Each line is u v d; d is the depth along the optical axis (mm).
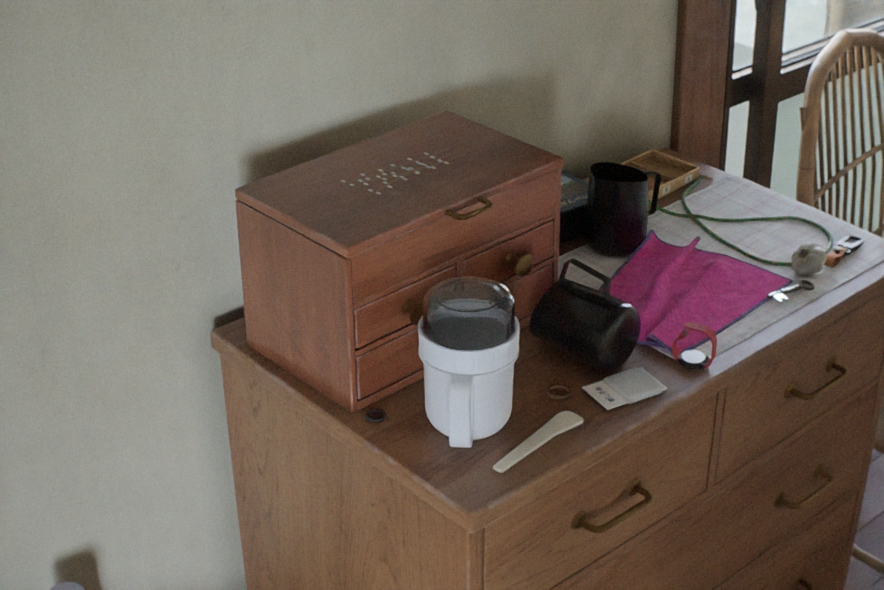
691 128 2256
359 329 1536
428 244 1563
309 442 1649
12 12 1425
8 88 1456
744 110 2460
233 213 1729
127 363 1703
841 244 1895
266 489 1780
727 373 1648
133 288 1668
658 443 1633
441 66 1868
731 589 1909
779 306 1771
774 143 2450
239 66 1652
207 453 1845
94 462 1723
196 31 1592
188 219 1686
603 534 1628
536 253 1700
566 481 1536
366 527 1614
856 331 1871
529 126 2024
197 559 1903
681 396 1603
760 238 1927
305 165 1651
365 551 1636
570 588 1626
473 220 1600
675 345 1661
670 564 1763
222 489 1887
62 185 1549
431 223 1554
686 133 2251
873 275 1842
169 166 1638
